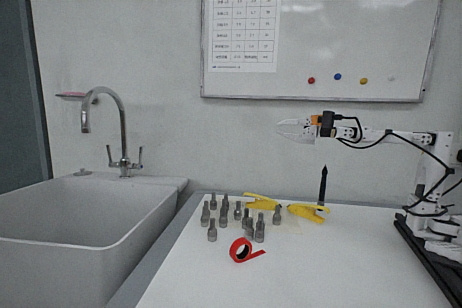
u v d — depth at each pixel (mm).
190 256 455
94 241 849
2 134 1616
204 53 788
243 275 406
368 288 388
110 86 870
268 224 602
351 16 710
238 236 538
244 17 749
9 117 1657
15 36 1676
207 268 421
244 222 566
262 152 841
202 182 894
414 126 759
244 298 355
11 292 464
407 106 750
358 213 693
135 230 486
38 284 448
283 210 696
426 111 746
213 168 877
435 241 438
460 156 719
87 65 866
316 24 726
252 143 840
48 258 428
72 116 915
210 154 868
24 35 877
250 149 845
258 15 743
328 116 421
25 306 469
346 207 736
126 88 863
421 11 685
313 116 490
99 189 819
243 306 341
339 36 724
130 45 831
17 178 1735
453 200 787
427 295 379
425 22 689
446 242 436
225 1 748
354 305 352
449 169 396
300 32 737
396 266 450
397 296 374
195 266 426
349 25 715
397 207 753
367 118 772
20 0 853
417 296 376
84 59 864
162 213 640
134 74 849
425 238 472
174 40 807
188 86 831
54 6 841
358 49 724
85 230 848
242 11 747
